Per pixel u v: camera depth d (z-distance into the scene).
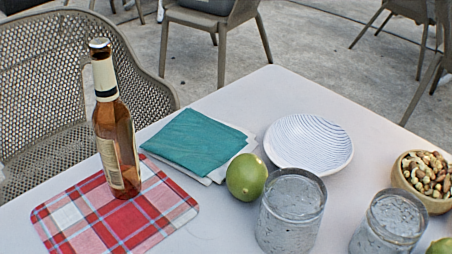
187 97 2.012
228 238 0.442
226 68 2.280
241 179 0.452
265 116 0.645
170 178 0.518
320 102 0.685
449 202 0.433
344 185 0.514
